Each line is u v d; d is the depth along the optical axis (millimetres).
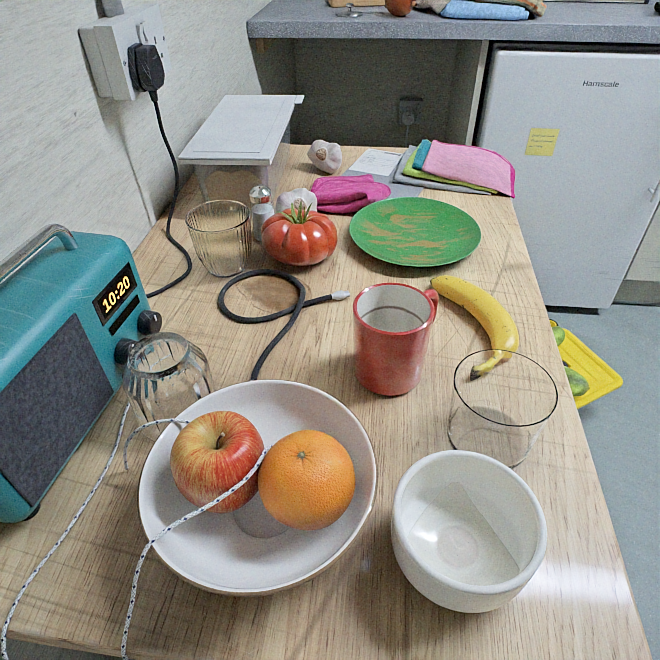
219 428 388
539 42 1253
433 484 418
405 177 892
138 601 381
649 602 1041
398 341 468
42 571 398
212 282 687
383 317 549
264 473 365
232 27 1130
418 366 509
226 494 361
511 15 1161
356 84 1874
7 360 372
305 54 1824
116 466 471
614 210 1449
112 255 479
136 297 521
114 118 678
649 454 1312
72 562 404
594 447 1333
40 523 429
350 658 350
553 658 346
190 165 950
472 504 415
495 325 572
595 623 362
